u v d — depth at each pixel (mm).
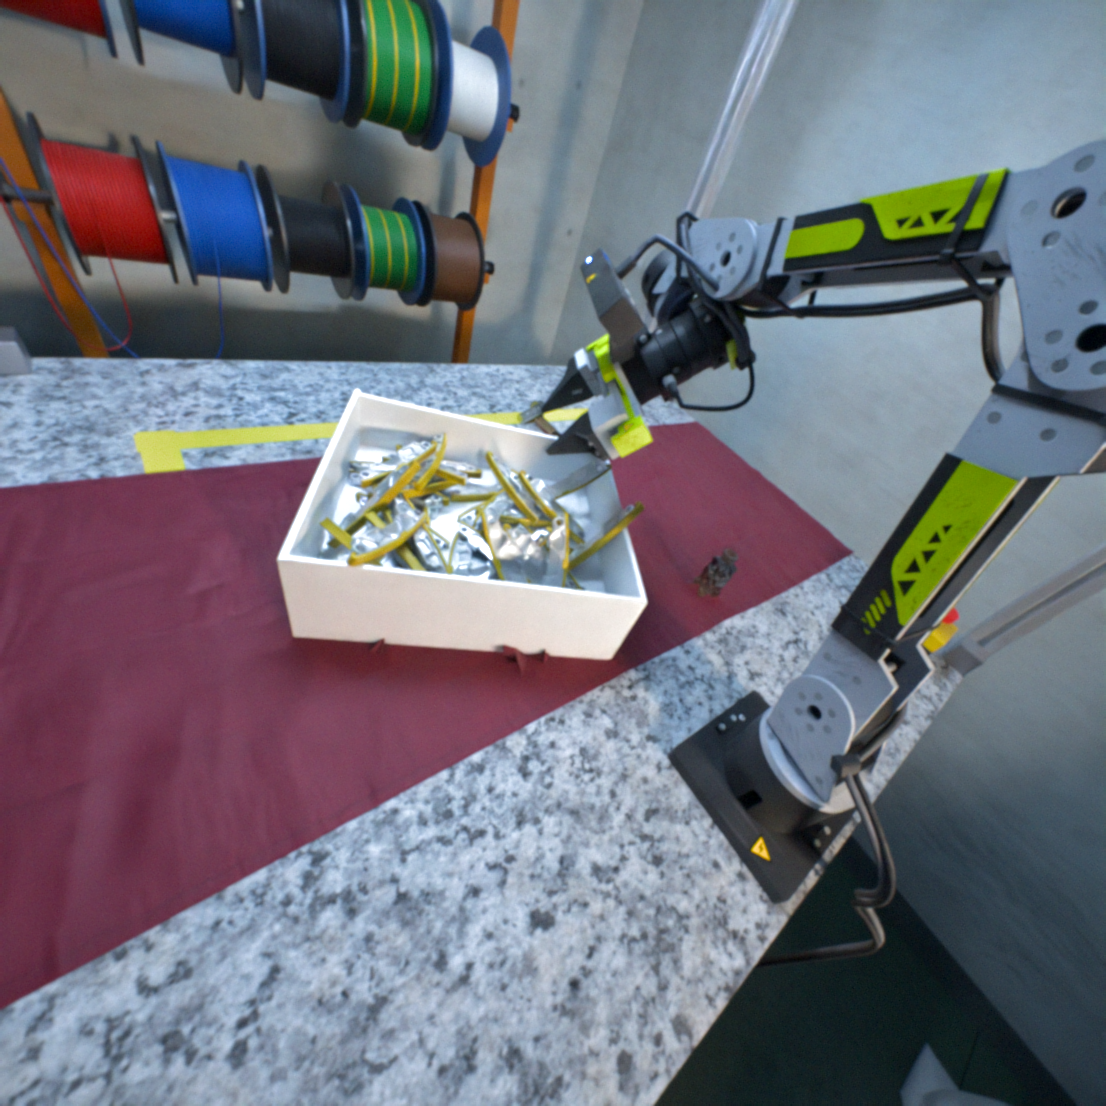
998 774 1023
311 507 383
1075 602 591
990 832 1063
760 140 1080
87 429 483
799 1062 1033
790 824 389
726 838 400
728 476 871
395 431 544
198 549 428
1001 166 796
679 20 1154
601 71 1275
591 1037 290
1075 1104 1059
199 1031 244
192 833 295
